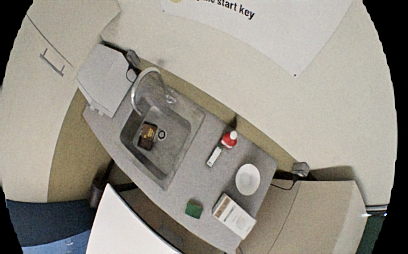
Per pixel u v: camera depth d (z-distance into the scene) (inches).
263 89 14.12
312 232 10.92
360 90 3.25
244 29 9.20
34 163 14.73
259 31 8.39
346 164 9.15
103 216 28.95
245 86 16.02
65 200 33.39
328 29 3.45
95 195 45.45
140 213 52.00
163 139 37.82
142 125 39.19
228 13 8.68
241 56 12.32
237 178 27.09
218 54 14.23
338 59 4.20
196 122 31.23
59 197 29.24
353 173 8.11
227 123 30.45
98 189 46.09
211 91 22.94
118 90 30.41
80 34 9.87
